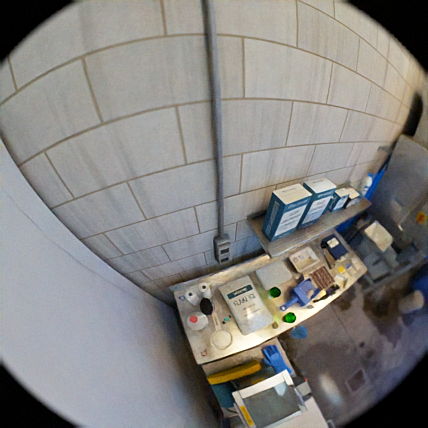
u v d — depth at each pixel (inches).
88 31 5.64
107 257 28.24
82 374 8.65
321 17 7.47
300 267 45.52
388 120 25.40
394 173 37.32
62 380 5.87
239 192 27.53
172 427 11.77
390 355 29.53
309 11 7.02
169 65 11.25
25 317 6.86
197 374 46.17
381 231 43.45
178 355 41.32
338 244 48.60
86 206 19.15
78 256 19.94
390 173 39.08
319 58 12.78
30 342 5.78
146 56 9.86
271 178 27.61
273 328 34.08
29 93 6.94
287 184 30.37
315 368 40.81
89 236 22.98
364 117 22.75
